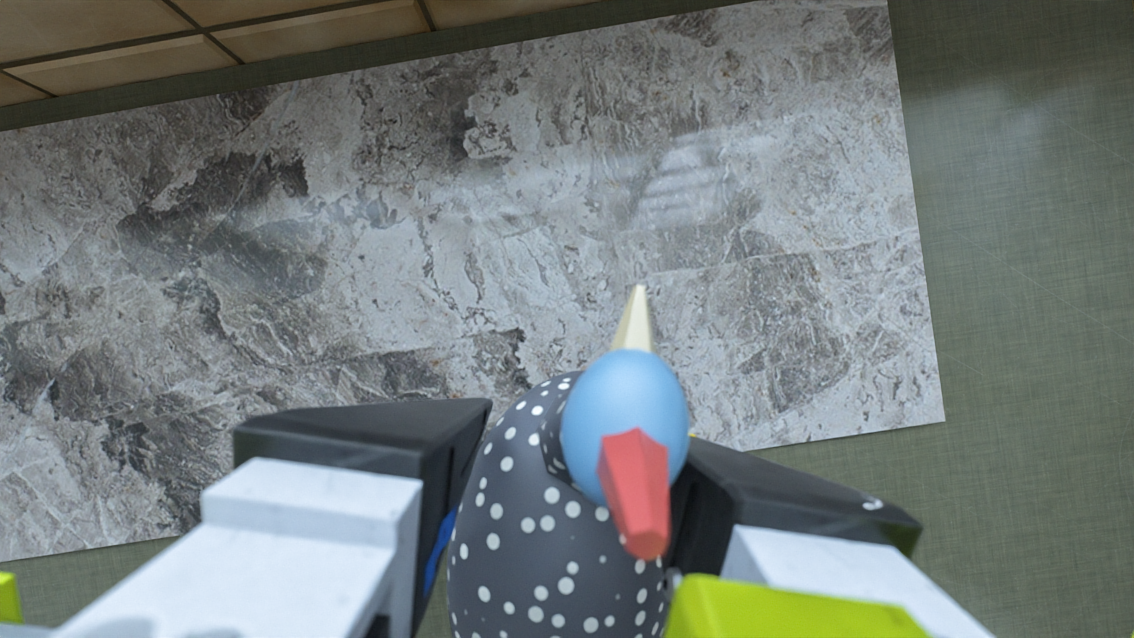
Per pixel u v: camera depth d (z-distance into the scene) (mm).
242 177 197
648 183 193
